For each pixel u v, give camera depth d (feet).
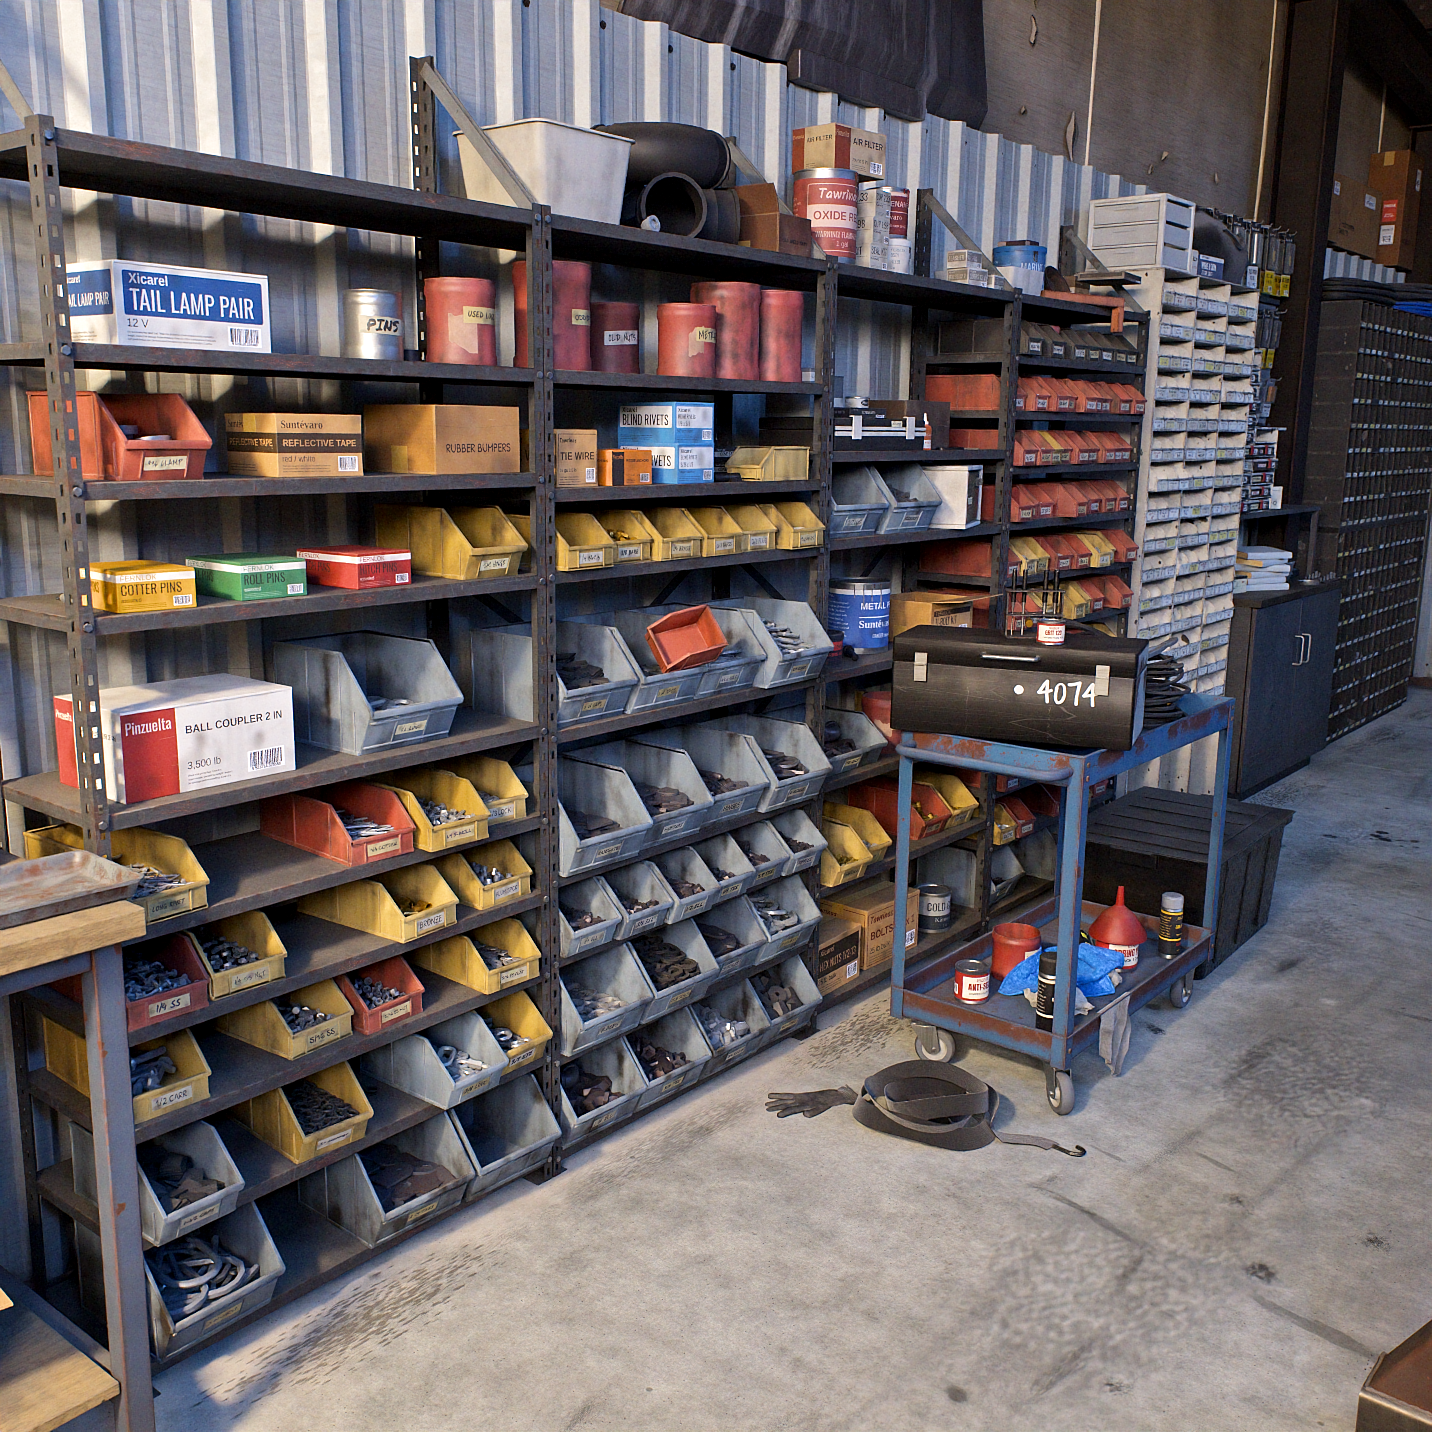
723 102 11.288
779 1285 8.481
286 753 7.695
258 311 7.319
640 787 10.480
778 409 11.421
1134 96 18.160
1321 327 21.783
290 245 8.584
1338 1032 12.177
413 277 9.308
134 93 7.722
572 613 10.876
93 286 6.799
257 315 7.317
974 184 14.568
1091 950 11.843
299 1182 8.908
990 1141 10.194
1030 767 10.209
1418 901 15.624
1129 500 15.720
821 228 10.916
